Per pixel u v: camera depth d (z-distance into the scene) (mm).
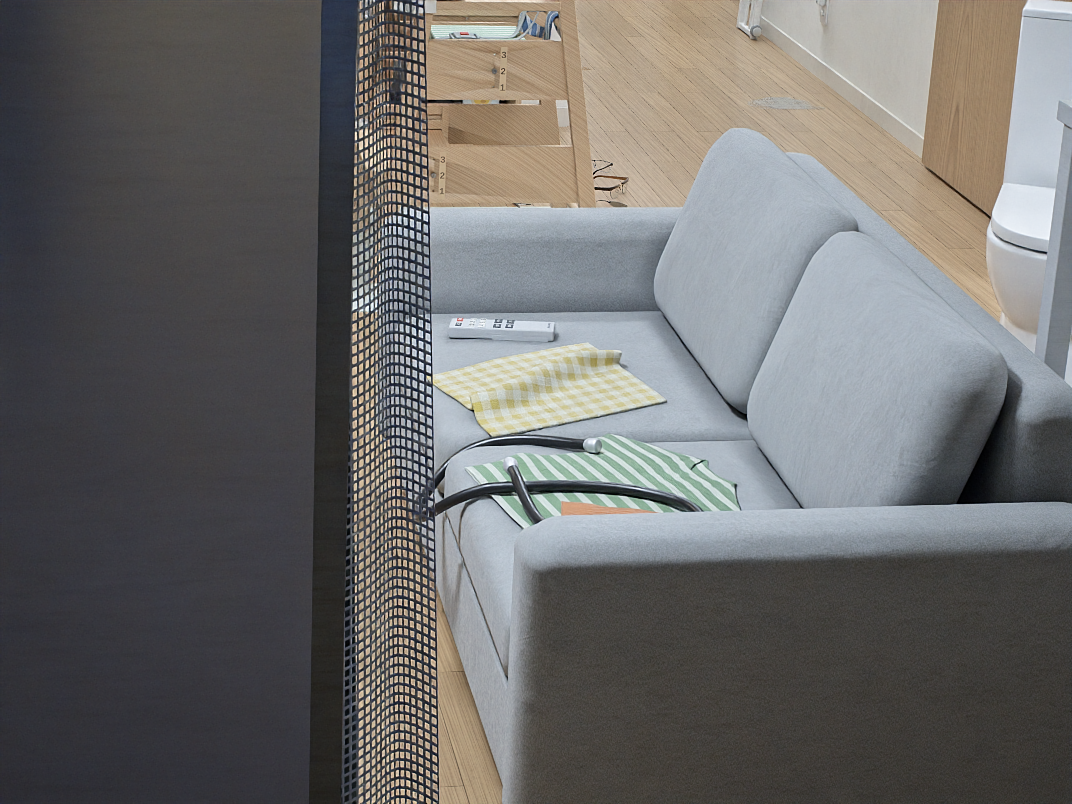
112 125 1434
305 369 1512
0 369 1475
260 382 1510
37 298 1464
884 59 7642
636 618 3076
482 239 4408
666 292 4322
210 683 1578
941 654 3179
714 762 3175
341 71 1472
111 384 1492
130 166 1445
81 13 1407
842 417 3417
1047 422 3222
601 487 3574
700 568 3067
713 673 3126
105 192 1448
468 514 3575
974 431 3231
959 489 3265
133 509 1525
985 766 3256
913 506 3201
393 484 4638
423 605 1798
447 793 3524
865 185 6956
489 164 5792
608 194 6726
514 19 6119
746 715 3158
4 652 1544
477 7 5633
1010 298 4951
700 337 4087
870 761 3219
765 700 3155
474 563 3492
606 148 7222
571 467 3679
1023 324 4990
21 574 1526
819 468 3446
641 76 8193
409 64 5659
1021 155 5269
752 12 8917
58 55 1413
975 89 6743
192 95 1436
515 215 4446
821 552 3097
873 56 7748
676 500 3525
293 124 1454
